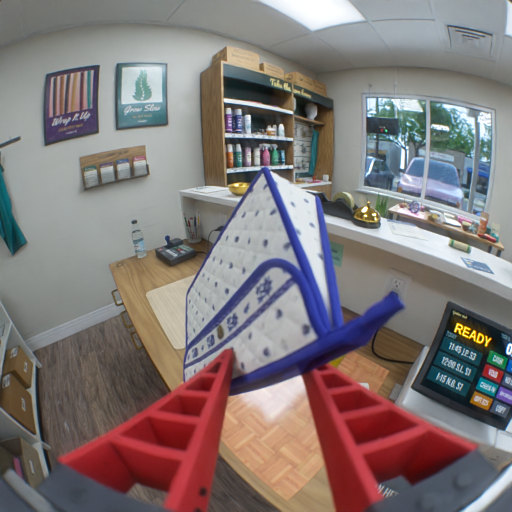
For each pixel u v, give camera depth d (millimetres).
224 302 138
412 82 1567
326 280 94
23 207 939
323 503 198
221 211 1078
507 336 200
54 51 578
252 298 105
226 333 123
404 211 1952
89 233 1393
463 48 616
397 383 410
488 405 163
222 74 1318
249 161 1868
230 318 122
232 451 310
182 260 1025
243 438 337
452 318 293
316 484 237
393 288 543
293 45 1619
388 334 564
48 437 591
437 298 447
